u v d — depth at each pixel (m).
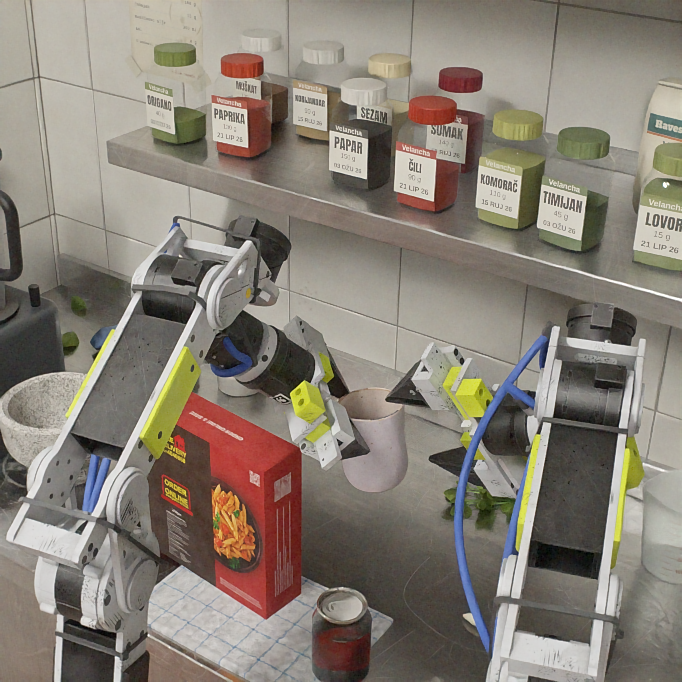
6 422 1.478
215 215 1.813
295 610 1.329
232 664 1.251
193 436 1.274
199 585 1.364
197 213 1.834
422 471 1.589
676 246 1.110
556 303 1.515
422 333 1.667
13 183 1.940
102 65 1.823
